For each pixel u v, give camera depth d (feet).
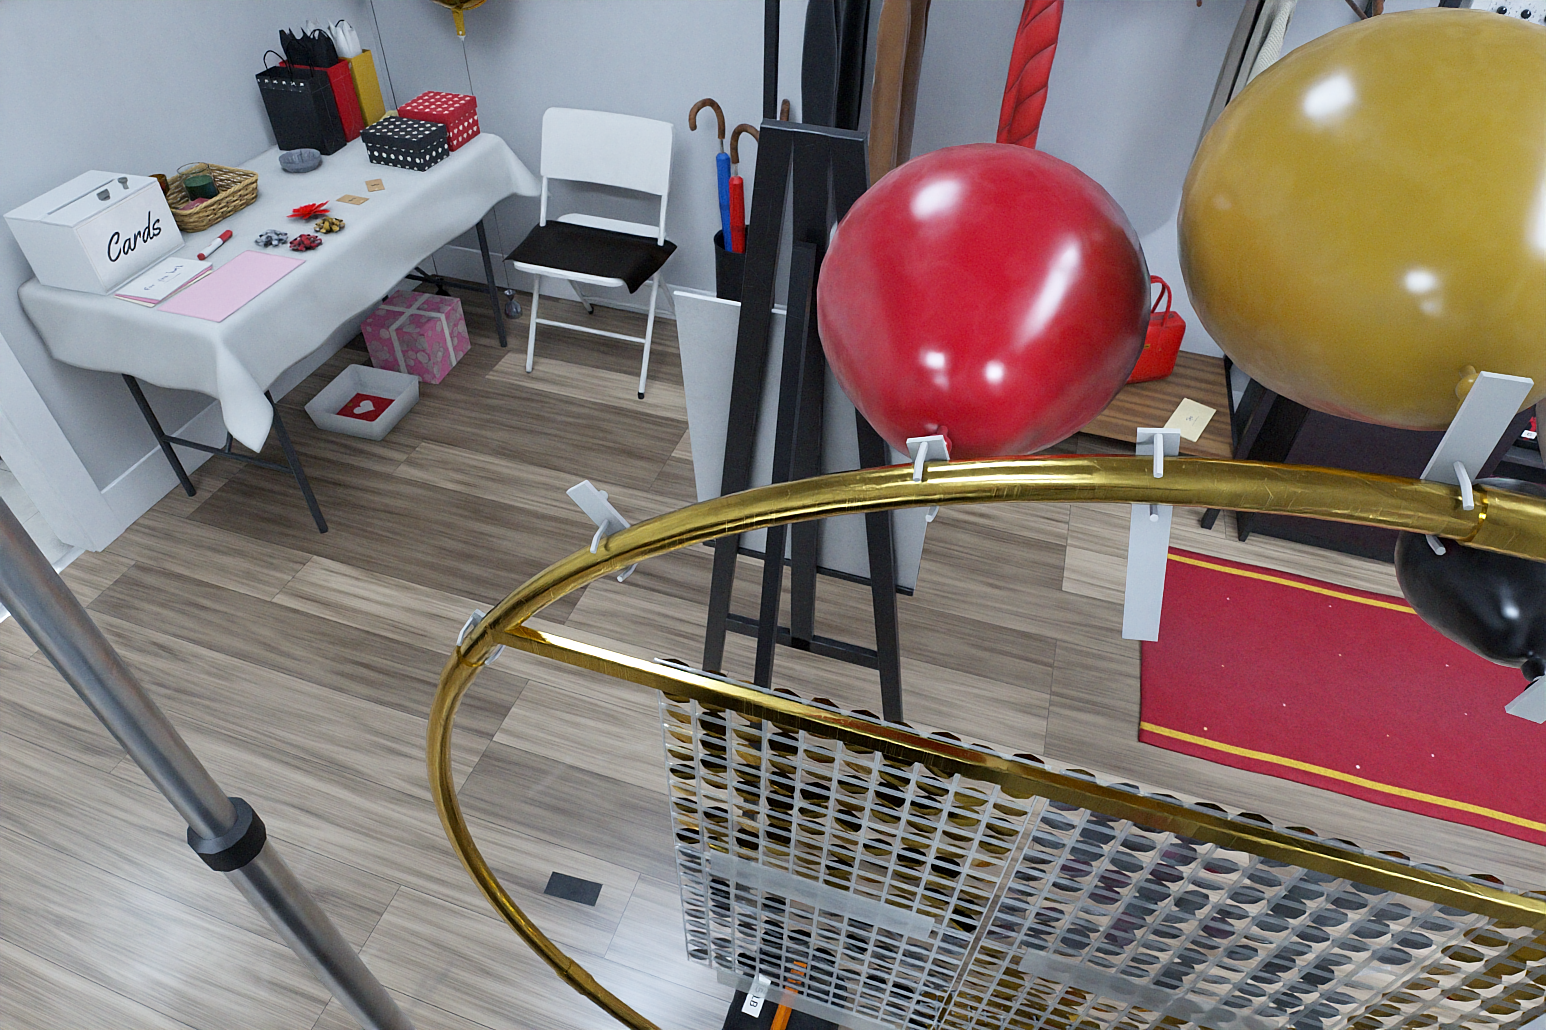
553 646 2.271
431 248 8.510
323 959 2.665
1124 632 1.760
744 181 9.724
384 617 7.572
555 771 6.561
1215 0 7.355
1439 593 1.740
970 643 7.538
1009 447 1.761
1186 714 7.023
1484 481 1.780
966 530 8.536
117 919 5.655
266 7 8.460
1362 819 6.414
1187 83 7.823
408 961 5.548
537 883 5.944
